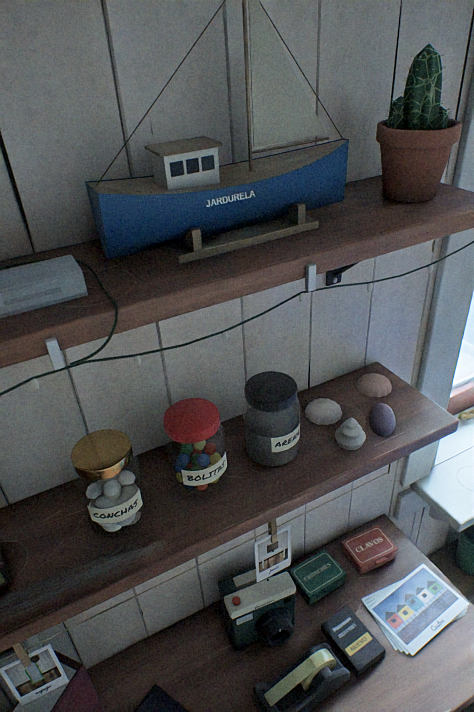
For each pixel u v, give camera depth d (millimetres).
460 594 938
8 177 461
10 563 561
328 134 591
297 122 482
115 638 867
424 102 510
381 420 702
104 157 490
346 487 978
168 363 641
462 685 815
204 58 489
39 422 597
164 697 822
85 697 649
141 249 463
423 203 553
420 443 688
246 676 844
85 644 836
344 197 585
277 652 873
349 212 543
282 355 728
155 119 494
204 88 502
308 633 896
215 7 472
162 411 676
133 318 405
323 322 735
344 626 883
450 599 926
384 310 784
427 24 583
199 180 448
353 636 868
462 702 796
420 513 1182
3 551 574
